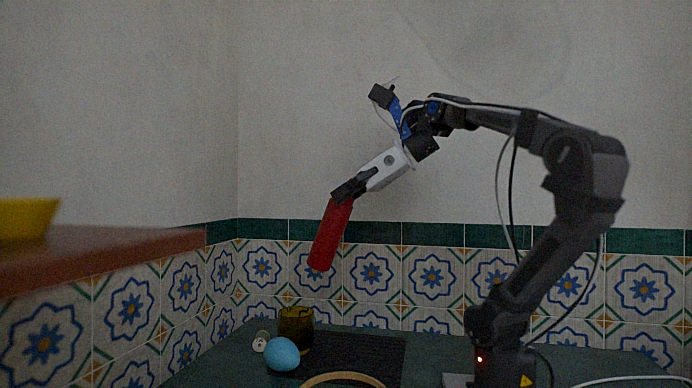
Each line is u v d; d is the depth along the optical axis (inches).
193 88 32.14
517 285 20.44
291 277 38.41
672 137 30.95
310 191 37.98
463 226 34.63
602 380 26.20
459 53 34.66
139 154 26.17
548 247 18.84
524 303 20.35
